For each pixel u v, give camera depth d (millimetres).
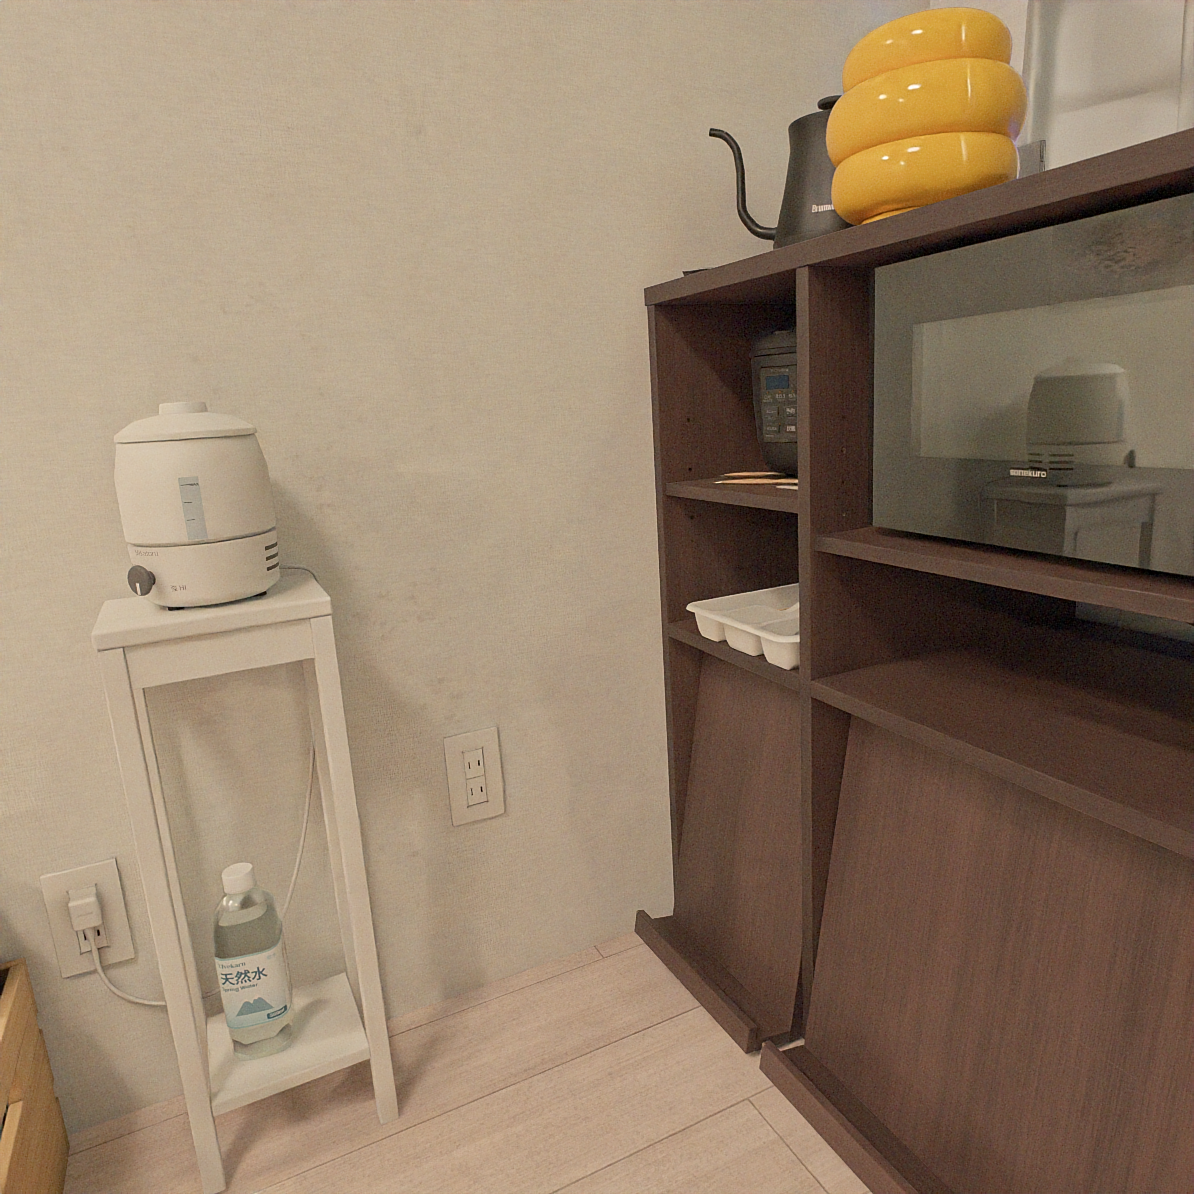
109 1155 910
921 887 828
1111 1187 657
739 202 1022
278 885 997
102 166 805
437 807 1069
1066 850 696
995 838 756
